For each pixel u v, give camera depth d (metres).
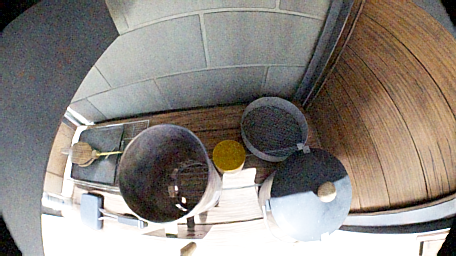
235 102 0.627
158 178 0.323
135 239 0.312
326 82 0.448
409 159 0.138
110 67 0.357
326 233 0.178
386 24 0.141
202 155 0.338
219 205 0.391
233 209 0.384
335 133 0.431
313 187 0.222
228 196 0.405
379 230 0.144
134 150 0.227
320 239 0.176
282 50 0.403
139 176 0.244
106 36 0.183
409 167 0.135
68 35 0.094
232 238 0.335
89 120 0.572
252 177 0.434
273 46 0.389
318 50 0.370
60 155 0.413
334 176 0.232
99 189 0.391
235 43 0.375
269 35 0.356
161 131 0.247
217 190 0.297
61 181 0.379
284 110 0.565
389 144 0.203
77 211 0.319
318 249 0.419
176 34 0.325
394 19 0.113
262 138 0.495
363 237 0.388
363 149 0.297
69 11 0.077
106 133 0.505
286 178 0.242
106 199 0.374
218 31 0.336
